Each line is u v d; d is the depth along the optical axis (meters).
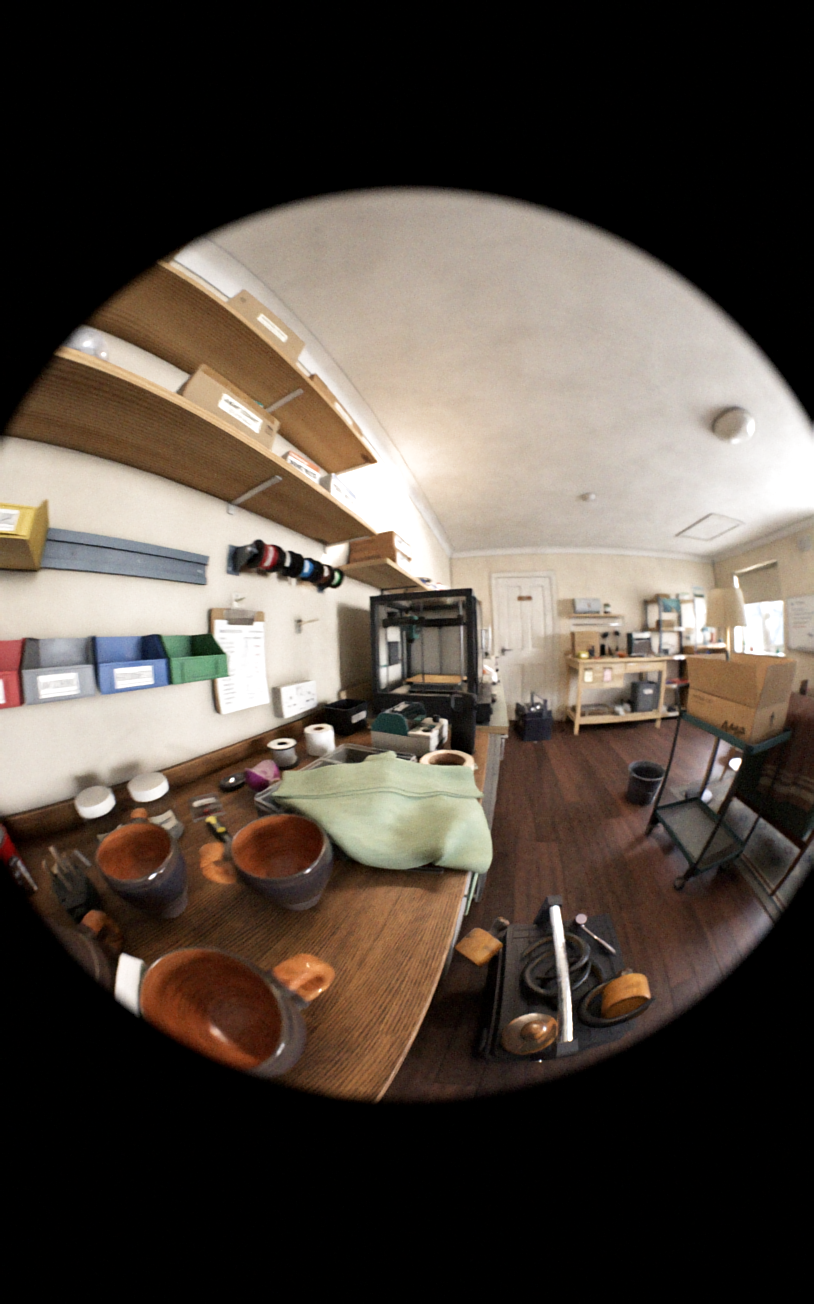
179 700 0.379
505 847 1.085
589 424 0.858
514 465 1.427
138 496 0.249
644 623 2.612
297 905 0.155
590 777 1.599
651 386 0.403
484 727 0.771
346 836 0.244
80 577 0.172
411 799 0.348
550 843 1.032
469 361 0.634
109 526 0.208
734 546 1.384
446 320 0.422
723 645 1.853
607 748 2.004
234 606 0.522
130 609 0.279
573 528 2.337
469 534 2.798
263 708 0.606
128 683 0.190
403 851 0.241
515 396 0.809
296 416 0.510
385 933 0.143
